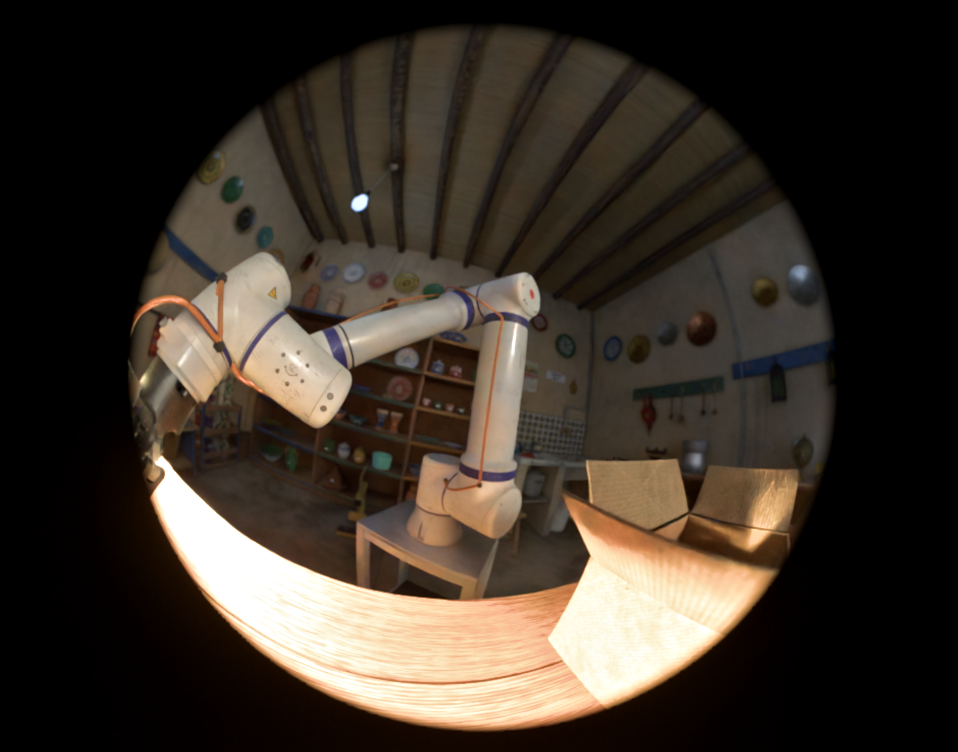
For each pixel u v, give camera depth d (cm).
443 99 57.2
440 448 179.7
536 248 203.1
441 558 46.0
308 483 141.0
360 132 74.1
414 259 234.5
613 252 165.2
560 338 267.5
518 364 53.9
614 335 241.4
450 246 223.8
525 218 166.4
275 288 16.8
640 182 88.8
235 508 59.6
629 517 18.8
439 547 51.5
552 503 178.0
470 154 106.4
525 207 154.1
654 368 173.1
